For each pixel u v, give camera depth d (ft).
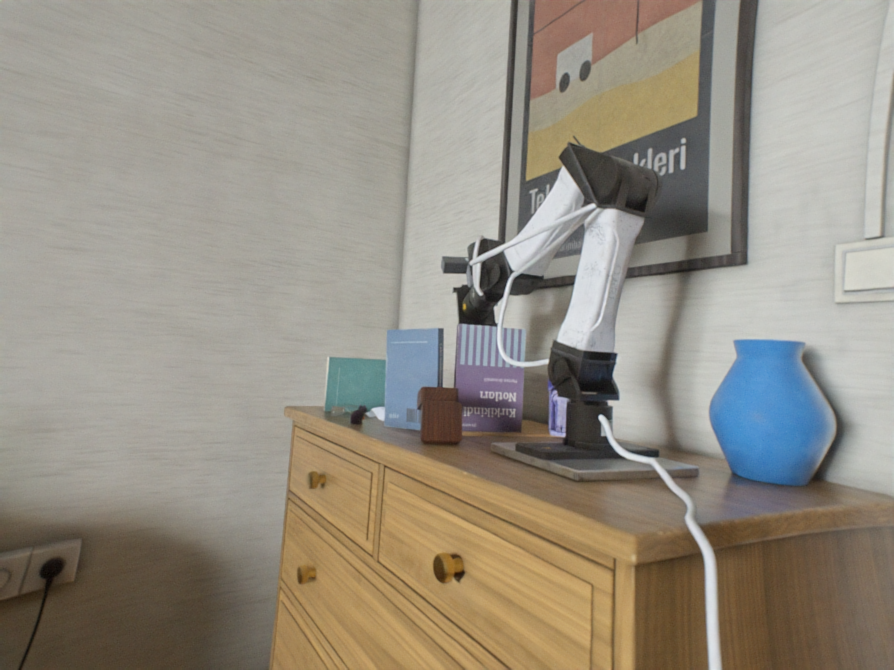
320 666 3.215
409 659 2.405
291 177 5.594
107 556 4.651
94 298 4.669
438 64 5.940
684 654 1.590
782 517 1.808
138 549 4.762
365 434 2.940
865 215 2.427
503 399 3.256
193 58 5.166
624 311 3.493
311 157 5.715
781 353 2.324
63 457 4.521
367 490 2.925
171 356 4.949
